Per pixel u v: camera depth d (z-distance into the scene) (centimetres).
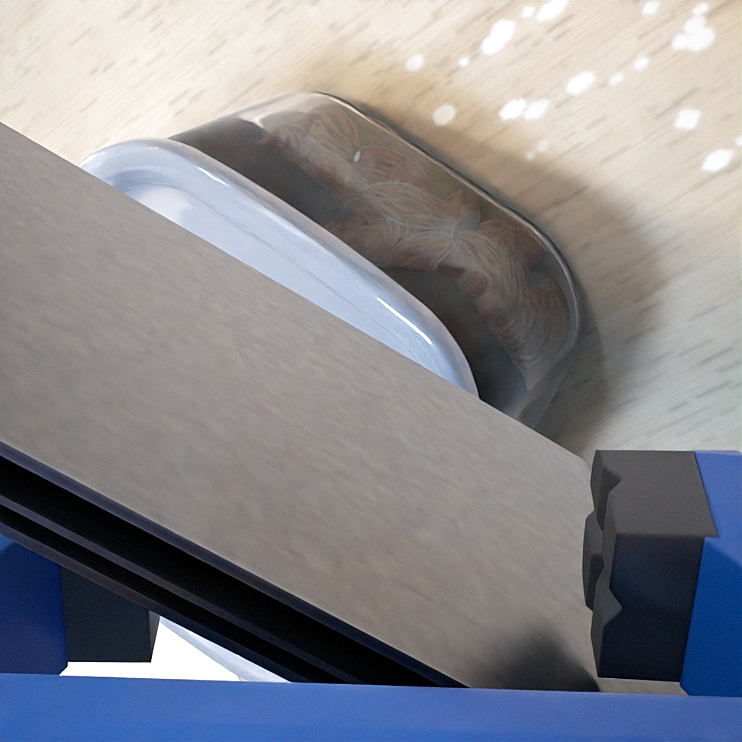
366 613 14.0
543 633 16.0
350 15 37.2
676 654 15.6
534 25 35.1
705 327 35.7
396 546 15.8
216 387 16.8
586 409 37.9
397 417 19.6
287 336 19.9
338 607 13.7
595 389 37.6
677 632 15.5
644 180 35.2
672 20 33.6
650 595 15.3
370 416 19.0
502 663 14.8
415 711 11.5
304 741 11.1
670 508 15.3
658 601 15.3
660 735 11.3
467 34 35.9
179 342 17.3
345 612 13.7
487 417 22.1
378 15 36.8
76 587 15.3
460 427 20.8
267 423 16.7
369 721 11.3
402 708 11.5
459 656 14.3
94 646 15.7
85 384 14.8
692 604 15.3
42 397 14.0
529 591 16.9
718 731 11.4
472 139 36.8
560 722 11.4
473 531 17.5
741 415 36.0
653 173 35.0
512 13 35.3
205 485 14.4
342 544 15.0
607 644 15.6
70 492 13.7
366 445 18.0
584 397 37.8
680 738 11.3
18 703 11.4
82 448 13.5
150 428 14.8
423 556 16.0
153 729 11.2
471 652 14.6
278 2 37.9
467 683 13.9
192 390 16.3
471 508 18.2
